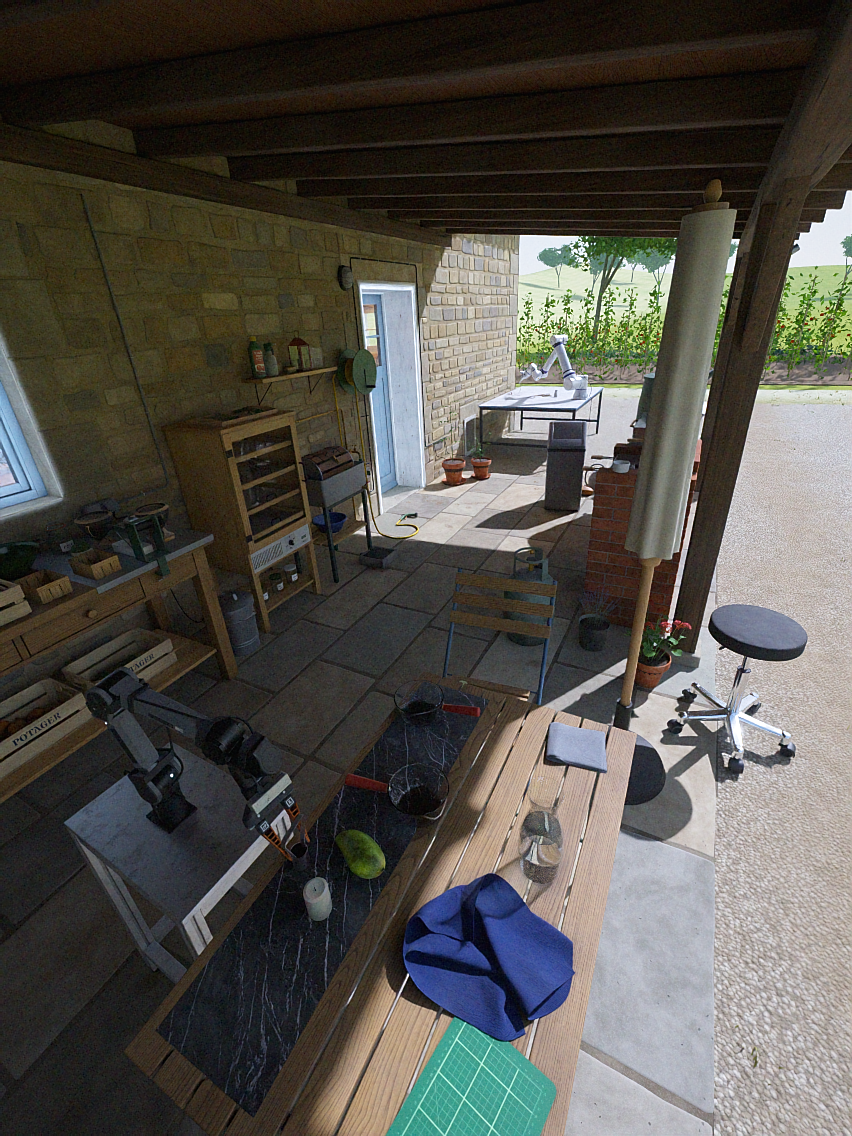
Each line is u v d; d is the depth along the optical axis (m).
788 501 4.838
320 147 2.085
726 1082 1.271
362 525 4.009
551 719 1.459
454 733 1.428
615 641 2.966
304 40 1.383
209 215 2.886
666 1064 1.307
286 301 3.510
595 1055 1.331
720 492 2.316
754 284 1.949
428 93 1.742
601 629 2.835
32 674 2.466
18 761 2.042
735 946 1.537
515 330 7.722
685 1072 1.291
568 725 1.434
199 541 2.431
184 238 2.780
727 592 3.397
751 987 1.444
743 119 1.473
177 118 2.212
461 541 4.397
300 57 1.405
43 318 2.253
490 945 0.922
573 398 6.674
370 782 1.217
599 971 1.497
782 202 1.498
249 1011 0.873
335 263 3.890
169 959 1.464
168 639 2.577
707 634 2.979
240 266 3.128
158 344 2.752
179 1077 0.801
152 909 1.727
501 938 0.933
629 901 1.669
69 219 2.281
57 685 2.316
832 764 2.113
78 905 1.753
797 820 1.896
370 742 1.416
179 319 2.830
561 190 2.733
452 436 6.333
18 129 2.013
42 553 2.384
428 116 1.839
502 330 7.260
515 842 1.126
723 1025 1.371
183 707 1.051
